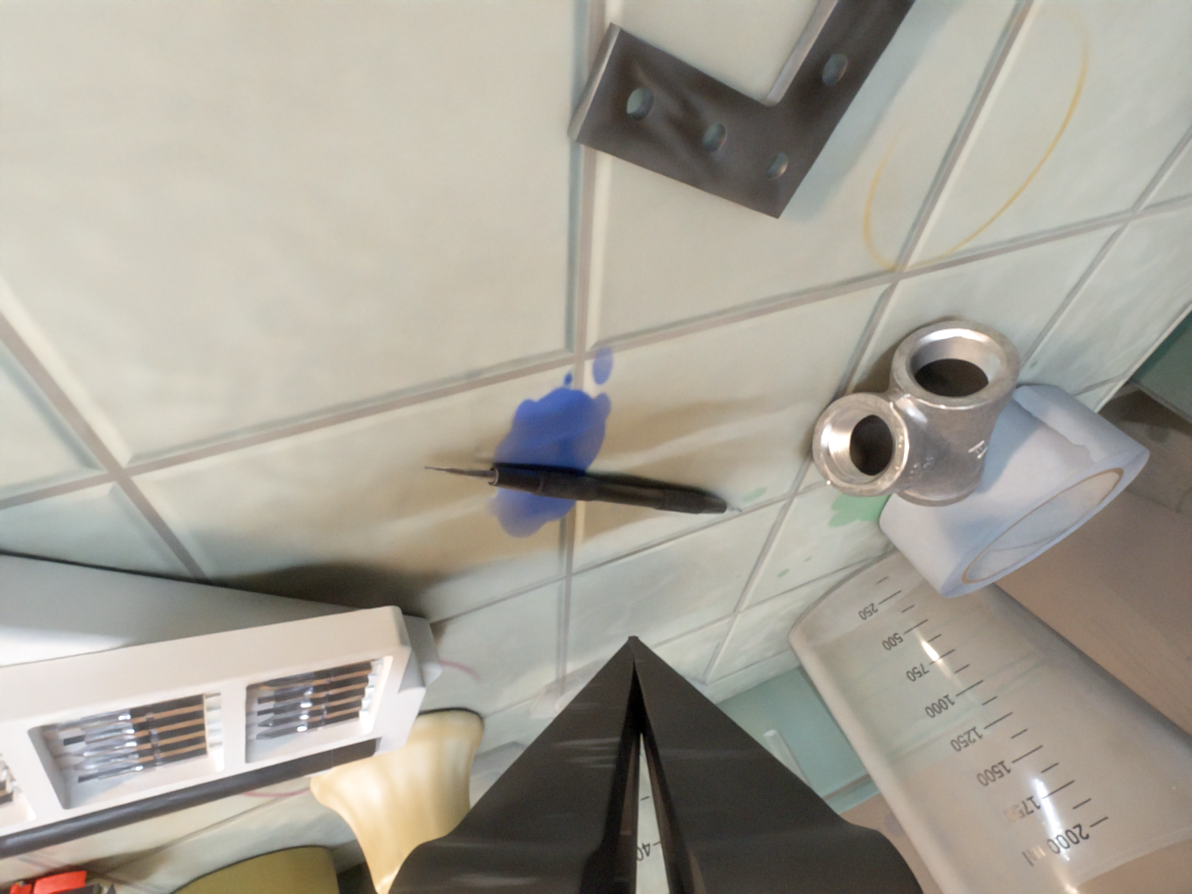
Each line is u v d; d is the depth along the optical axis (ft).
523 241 0.432
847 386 0.740
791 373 0.675
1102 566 1.950
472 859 0.212
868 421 0.786
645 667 0.372
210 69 0.300
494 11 0.329
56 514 0.439
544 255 0.447
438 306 0.442
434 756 0.909
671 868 0.311
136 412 0.409
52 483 0.421
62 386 0.378
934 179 0.550
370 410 0.484
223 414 0.435
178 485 0.463
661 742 0.297
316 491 0.522
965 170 0.557
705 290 0.535
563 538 0.730
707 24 0.377
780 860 0.197
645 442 0.658
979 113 0.515
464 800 0.923
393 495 0.562
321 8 0.300
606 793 0.267
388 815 0.865
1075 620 1.823
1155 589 1.899
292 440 0.475
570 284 0.474
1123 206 0.701
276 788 0.904
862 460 0.792
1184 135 0.651
